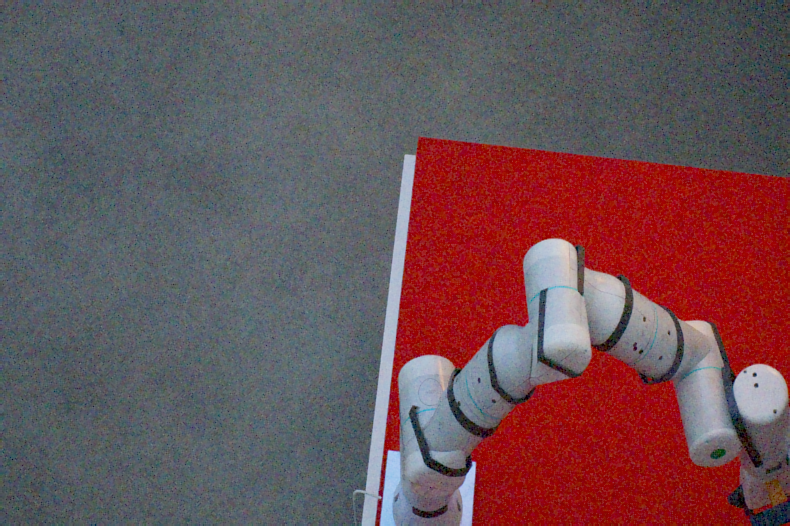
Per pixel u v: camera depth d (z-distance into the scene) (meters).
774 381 2.070
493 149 3.057
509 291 2.851
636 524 2.564
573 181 3.005
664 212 2.956
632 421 2.682
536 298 1.960
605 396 2.713
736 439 2.087
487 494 2.602
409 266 2.889
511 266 2.885
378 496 2.576
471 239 2.925
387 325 2.814
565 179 3.008
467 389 2.067
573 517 2.574
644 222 2.942
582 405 2.703
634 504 2.587
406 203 2.983
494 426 2.098
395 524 2.556
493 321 2.812
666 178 3.006
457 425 2.104
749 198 2.973
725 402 2.110
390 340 2.794
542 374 1.952
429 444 2.166
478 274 2.876
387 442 2.665
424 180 3.013
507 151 3.053
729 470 2.622
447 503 2.451
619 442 2.658
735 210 2.956
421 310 2.829
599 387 2.724
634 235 2.924
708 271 2.871
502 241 2.921
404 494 2.453
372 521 2.579
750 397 2.070
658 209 2.960
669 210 2.958
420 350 2.777
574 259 1.994
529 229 2.937
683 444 2.653
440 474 2.176
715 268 2.875
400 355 2.771
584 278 1.994
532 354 1.954
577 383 2.730
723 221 2.940
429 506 2.425
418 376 2.247
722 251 2.898
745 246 2.904
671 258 2.890
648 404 2.702
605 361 2.757
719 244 2.908
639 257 2.893
